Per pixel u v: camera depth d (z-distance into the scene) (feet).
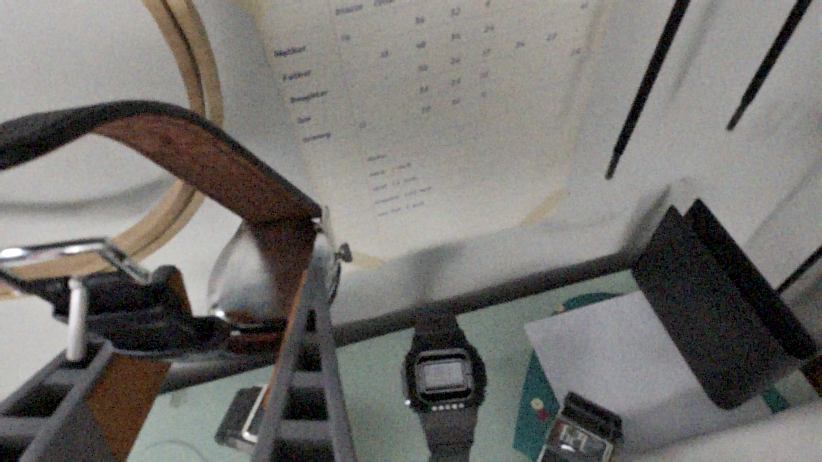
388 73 0.730
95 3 0.562
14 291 0.263
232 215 0.881
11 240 0.798
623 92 0.891
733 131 1.071
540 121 0.890
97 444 0.311
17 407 0.294
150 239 0.618
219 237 0.917
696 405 1.112
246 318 0.448
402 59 0.717
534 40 0.750
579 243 1.283
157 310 0.270
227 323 0.323
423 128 0.831
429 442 0.842
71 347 0.252
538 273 1.355
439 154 0.889
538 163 0.980
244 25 0.625
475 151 0.907
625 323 1.227
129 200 0.796
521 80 0.804
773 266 1.777
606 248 1.342
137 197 0.795
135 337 0.306
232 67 0.664
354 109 0.765
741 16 0.822
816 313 2.442
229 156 0.373
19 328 0.975
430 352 0.860
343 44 0.675
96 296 0.271
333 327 1.297
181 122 0.312
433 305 1.344
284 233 0.508
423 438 1.106
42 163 0.704
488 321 1.252
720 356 1.035
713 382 1.082
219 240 0.924
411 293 1.262
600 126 0.947
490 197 1.027
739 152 1.141
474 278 1.285
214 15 0.606
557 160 0.988
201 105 0.505
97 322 0.276
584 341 1.207
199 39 0.458
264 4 0.606
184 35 0.466
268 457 0.263
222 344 0.319
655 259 1.173
